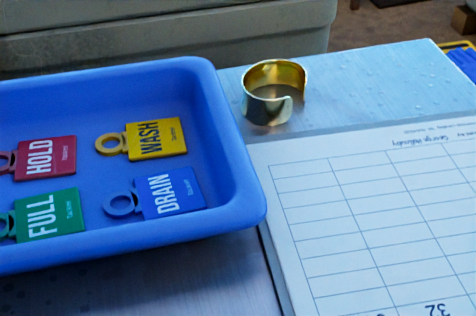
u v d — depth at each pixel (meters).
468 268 0.382
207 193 0.435
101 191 0.439
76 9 0.652
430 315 0.356
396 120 0.499
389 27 2.363
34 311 0.366
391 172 0.449
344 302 0.363
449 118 0.501
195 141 0.477
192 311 0.365
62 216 0.415
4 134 0.486
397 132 0.485
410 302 0.363
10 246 0.354
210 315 0.363
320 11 0.735
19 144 0.473
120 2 0.660
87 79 0.488
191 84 0.501
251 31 0.728
